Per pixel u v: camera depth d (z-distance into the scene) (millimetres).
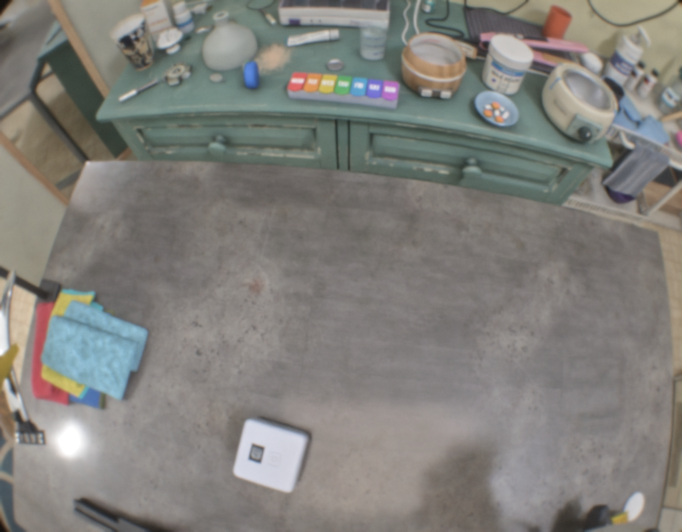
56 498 409
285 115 607
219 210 594
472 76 617
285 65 625
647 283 542
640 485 410
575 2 621
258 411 485
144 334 516
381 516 431
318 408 487
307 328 526
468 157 672
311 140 702
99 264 563
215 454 461
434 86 557
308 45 648
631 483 415
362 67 620
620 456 436
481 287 545
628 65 634
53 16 537
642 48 587
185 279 553
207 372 503
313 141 705
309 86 568
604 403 472
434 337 520
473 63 632
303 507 436
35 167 768
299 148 727
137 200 606
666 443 431
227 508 432
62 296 515
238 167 624
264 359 511
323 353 514
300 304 538
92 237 582
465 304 536
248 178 615
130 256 567
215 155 710
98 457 447
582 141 562
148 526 412
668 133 686
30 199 815
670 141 675
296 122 645
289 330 525
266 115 633
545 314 528
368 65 622
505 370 500
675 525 784
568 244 569
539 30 695
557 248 567
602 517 338
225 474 451
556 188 699
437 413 482
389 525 426
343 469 457
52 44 591
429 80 548
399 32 665
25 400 469
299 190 605
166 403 485
